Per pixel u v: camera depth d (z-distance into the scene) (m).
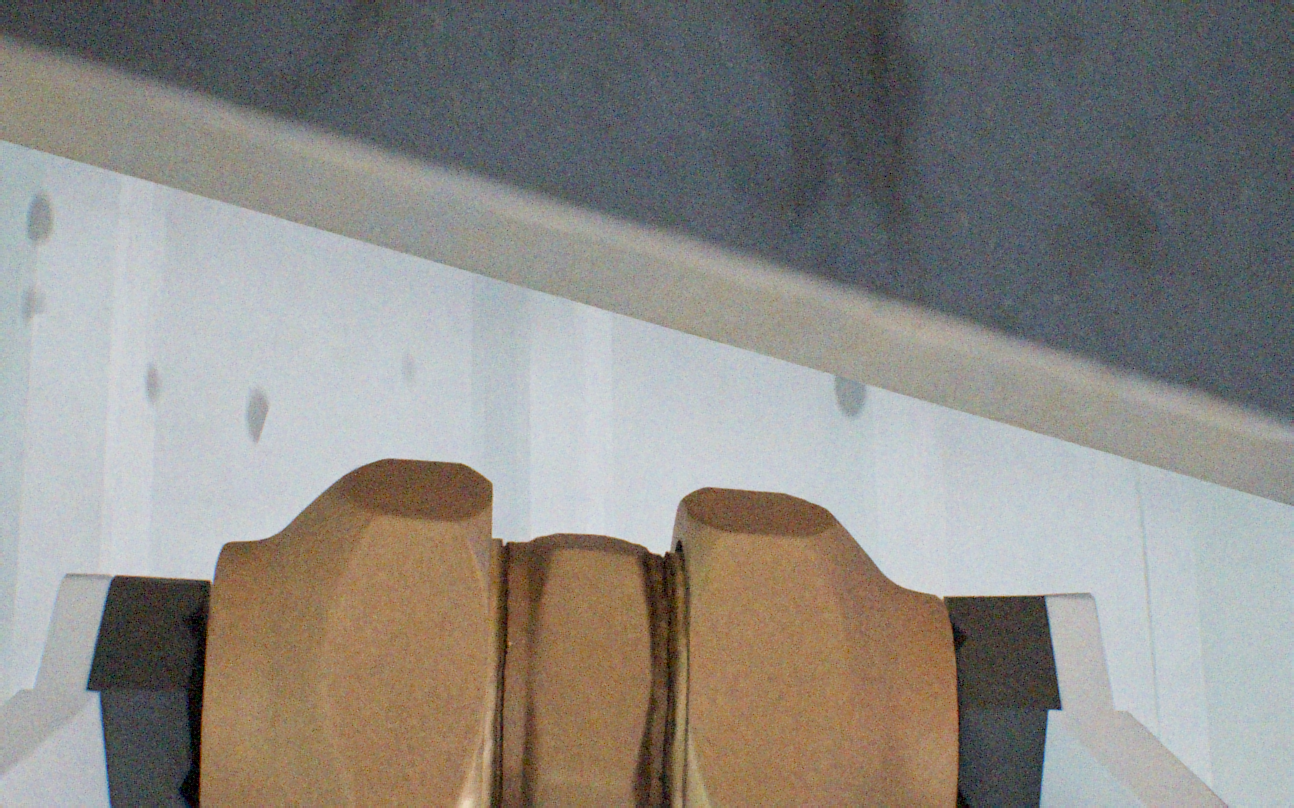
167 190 0.421
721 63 0.393
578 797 0.244
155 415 0.408
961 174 0.409
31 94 0.344
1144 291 0.419
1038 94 0.422
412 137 0.363
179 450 0.409
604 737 0.245
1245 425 0.423
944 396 0.412
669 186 0.381
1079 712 0.251
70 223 0.390
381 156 0.361
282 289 0.426
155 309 0.413
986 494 0.481
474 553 0.246
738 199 0.387
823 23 0.405
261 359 0.420
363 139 0.360
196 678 0.256
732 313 0.391
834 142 0.399
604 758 0.244
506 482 0.431
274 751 0.244
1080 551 0.487
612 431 0.447
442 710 0.242
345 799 0.239
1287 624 0.483
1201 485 0.502
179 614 0.259
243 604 0.249
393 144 0.362
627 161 0.379
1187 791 0.242
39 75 0.342
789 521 0.256
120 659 0.254
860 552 0.258
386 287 0.435
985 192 0.410
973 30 0.419
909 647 0.254
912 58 0.411
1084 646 0.258
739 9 0.398
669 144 0.384
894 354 0.402
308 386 0.423
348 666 0.242
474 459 0.433
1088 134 0.424
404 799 0.239
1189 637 0.492
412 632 0.243
